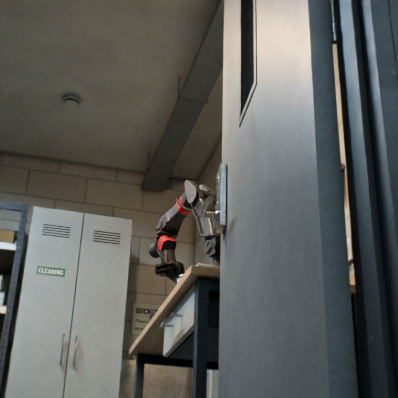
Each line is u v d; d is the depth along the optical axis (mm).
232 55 2218
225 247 2004
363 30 1189
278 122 1491
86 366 3770
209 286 2119
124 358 4346
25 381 3653
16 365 3676
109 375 3781
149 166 4636
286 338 1263
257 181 1649
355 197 1127
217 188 2089
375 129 1092
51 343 3774
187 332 2162
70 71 3890
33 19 3504
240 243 1785
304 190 1239
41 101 4168
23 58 3795
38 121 4371
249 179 1748
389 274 984
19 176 4693
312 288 1136
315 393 1069
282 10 1557
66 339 3804
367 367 1008
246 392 1549
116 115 4284
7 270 4303
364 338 1030
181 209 2600
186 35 3584
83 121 4357
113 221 4184
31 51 3738
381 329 959
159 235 2687
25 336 3753
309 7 1337
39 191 4684
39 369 3698
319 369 1061
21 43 3679
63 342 3750
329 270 1094
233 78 2154
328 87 1257
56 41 3656
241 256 1755
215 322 2111
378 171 1062
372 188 1060
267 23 1710
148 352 3010
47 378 3689
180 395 4331
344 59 1219
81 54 3749
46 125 4412
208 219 2396
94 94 4086
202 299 2089
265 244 1503
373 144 1091
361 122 1115
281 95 1487
